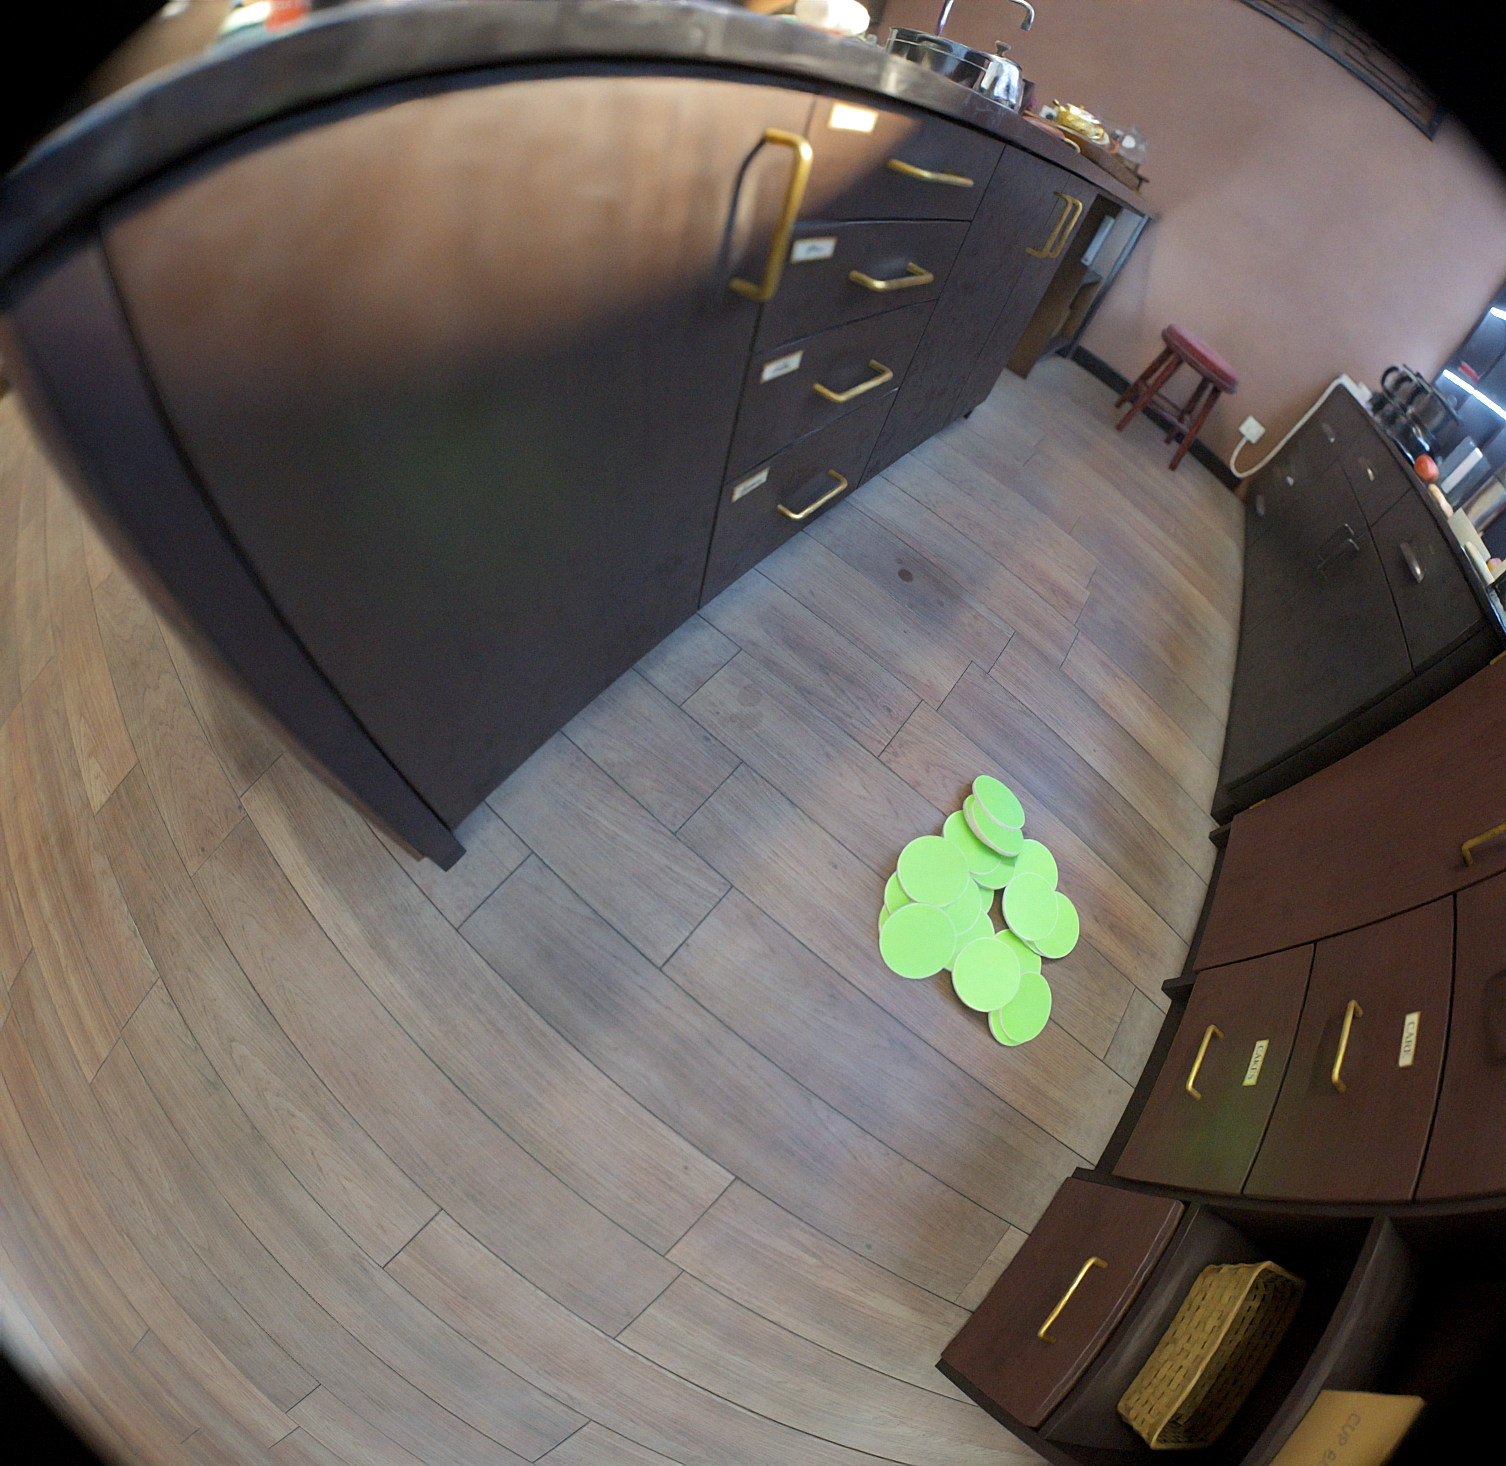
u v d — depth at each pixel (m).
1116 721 1.079
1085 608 1.199
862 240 0.450
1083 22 0.642
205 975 0.581
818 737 0.924
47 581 0.711
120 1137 0.413
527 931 0.728
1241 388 1.499
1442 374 0.710
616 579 0.613
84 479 0.117
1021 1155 0.708
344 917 0.676
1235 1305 0.308
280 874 0.672
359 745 0.427
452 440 0.309
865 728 0.947
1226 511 1.720
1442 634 0.458
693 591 0.804
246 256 0.118
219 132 0.053
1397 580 0.615
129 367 0.106
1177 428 1.722
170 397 0.135
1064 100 1.019
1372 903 0.476
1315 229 0.774
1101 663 1.137
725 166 0.272
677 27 0.131
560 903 0.751
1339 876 0.568
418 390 0.260
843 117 0.279
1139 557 1.360
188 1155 0.456
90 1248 0.272
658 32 0.130
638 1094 0.671
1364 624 0.691
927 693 1.001
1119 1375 0.340
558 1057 0.671
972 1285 0.610
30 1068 0.368
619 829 0.807
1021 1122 0.730
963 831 0.874
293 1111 0.547
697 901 0.788
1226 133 0.721
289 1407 0.297
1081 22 0.647
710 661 0.944
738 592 1.011
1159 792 1.031
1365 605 0.705
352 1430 0.318
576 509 0.471
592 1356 0.494
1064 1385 0.357
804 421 0.685
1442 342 0.636
